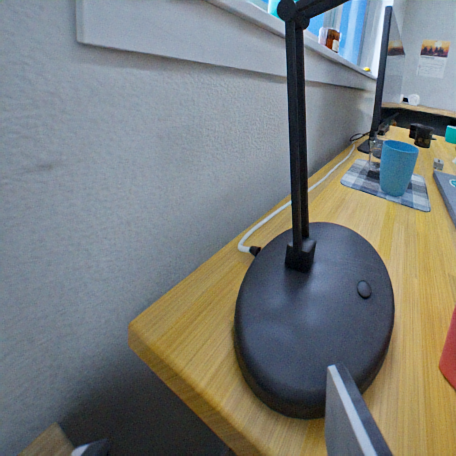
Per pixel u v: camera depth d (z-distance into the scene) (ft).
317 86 1.701
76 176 0.508
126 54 0.552
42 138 0.449
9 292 0.447
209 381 0.447
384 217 1.140
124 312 0.667
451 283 0.792
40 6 0.416
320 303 0.580
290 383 0.428
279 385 0.424
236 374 0.464
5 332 0.452
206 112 0.804
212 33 0.724
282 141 1.360
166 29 0.592
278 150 1.336
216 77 0.816
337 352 0.487
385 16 1.494
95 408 0.642
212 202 0.916
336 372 0.261
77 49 0.471
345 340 0.511
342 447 0.204
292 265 0.668
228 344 0.512
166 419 0.907
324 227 0.901
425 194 1.478
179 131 0.721
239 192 1.067
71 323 0.552
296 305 0.567
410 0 7.050
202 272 0.677
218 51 0.759
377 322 0.565
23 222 0.447
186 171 0.774
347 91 2.527
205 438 1.195
